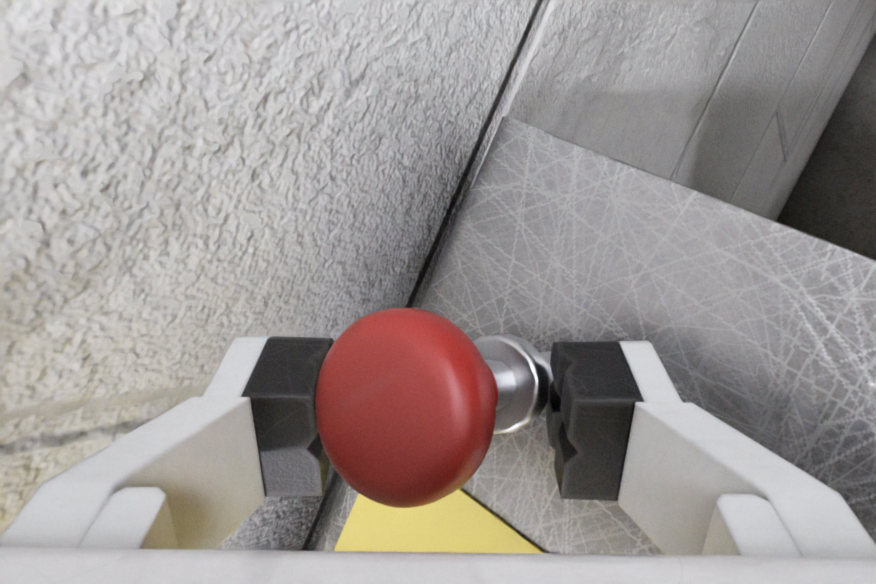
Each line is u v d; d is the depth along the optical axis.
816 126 0.761
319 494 0.092
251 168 0.117
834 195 0.836
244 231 0.122
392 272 0.169
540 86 0.189
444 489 0.073
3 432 0.101
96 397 0.112
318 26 0.115
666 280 0.116
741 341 0.109
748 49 0.358
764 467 0.072
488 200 0.135
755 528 0.064
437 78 0.148
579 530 0.121
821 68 0.597
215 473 0.081
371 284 0.164
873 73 0.822
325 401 0.079
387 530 0.141
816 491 0.068
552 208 0.128
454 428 0.071
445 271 0.139
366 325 0.078
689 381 0.113
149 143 0.099
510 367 0.101
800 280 0.105
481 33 0.154
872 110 0.821
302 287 0.143
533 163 0.130
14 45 0.079
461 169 0.174
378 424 0.075
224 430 0.080
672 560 0.052
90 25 0.085
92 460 0.071
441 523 0.135
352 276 0.156
